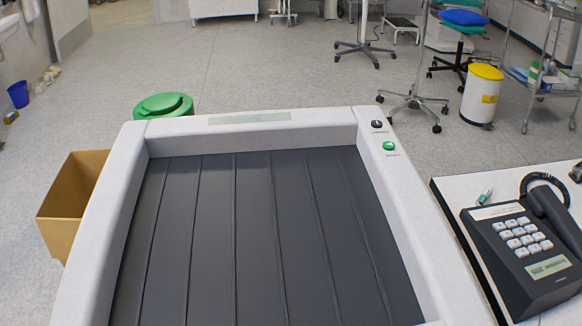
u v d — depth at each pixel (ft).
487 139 7.099
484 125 7.329
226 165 1.535
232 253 1.147
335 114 1.648
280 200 1.364
